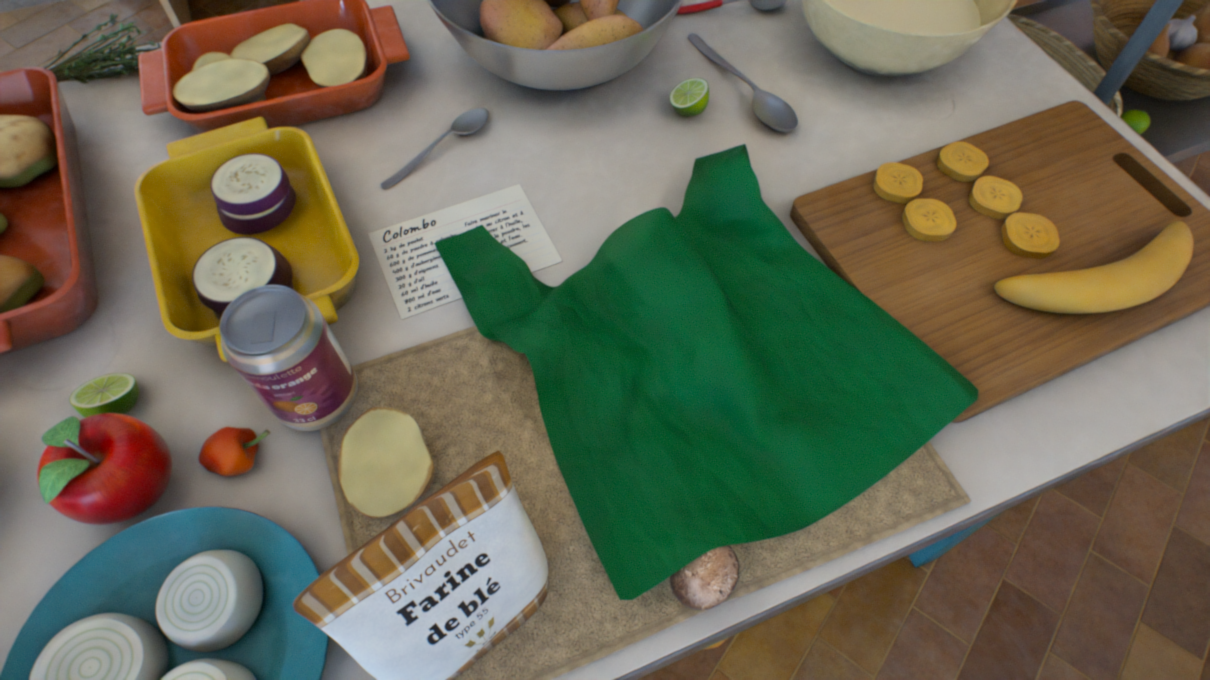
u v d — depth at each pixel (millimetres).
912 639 1238
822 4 726
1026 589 1286
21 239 656
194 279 593
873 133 762
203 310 618
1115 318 622
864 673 1209
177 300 597
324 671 480
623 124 762
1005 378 588
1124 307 606
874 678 1206
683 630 499
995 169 713
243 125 688
